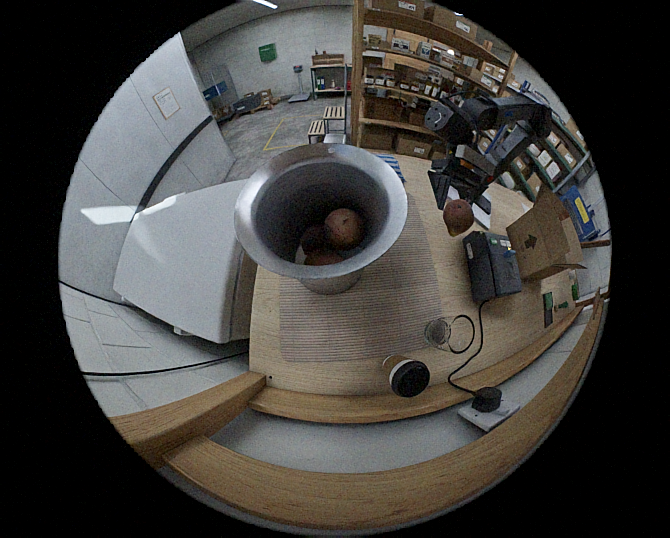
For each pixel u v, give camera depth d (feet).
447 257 1.204
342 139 0.649
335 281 0.740
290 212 0.913
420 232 1.275
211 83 5.821
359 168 0.660
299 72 7.092
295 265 0.493
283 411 0.624
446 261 1.193
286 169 0.665
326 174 0.767
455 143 0.736
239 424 0.502
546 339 0.645
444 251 1.223
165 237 1.537
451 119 0.557
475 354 0.899
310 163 0.691
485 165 0.618
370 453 0.394
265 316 1.090
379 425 0.636
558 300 0.892
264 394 0.766
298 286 1.152
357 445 0.466
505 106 0.312
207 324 1.178
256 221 0.591
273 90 8.473
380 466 0.295
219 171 5.280
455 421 0.473
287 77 7.453
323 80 7.348
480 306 1.022
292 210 0.916
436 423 0.523
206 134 3.815
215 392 0.500
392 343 1.002
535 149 2.379
